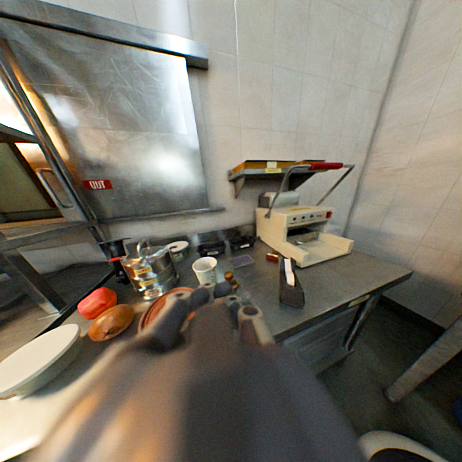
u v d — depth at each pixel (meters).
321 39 0.587
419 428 0.497
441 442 0.467
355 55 0.661
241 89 0.558
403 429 0.497
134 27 0.384
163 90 0.457
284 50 0.557
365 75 0.717
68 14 0.342
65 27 0.349
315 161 0.544
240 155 0.654
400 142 0.784
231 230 0.754
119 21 0.372
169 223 0.661
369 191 0.968
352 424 0.516
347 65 0.666
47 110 0.392
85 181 0.476
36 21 0.334
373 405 0.556
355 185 1.016
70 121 0.414
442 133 0.650
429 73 0.654
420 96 0.690
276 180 0.772
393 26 0.671
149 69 0.429
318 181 0.880
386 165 0.858
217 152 0.615
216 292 0.141
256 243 0.692
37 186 1.358
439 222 0.705
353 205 1.086
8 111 0.371
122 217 0.571
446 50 0.603
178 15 0.430
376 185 0.924
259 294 0.349
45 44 0.352
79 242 0.566
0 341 0.276
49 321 0.315
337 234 1.175
